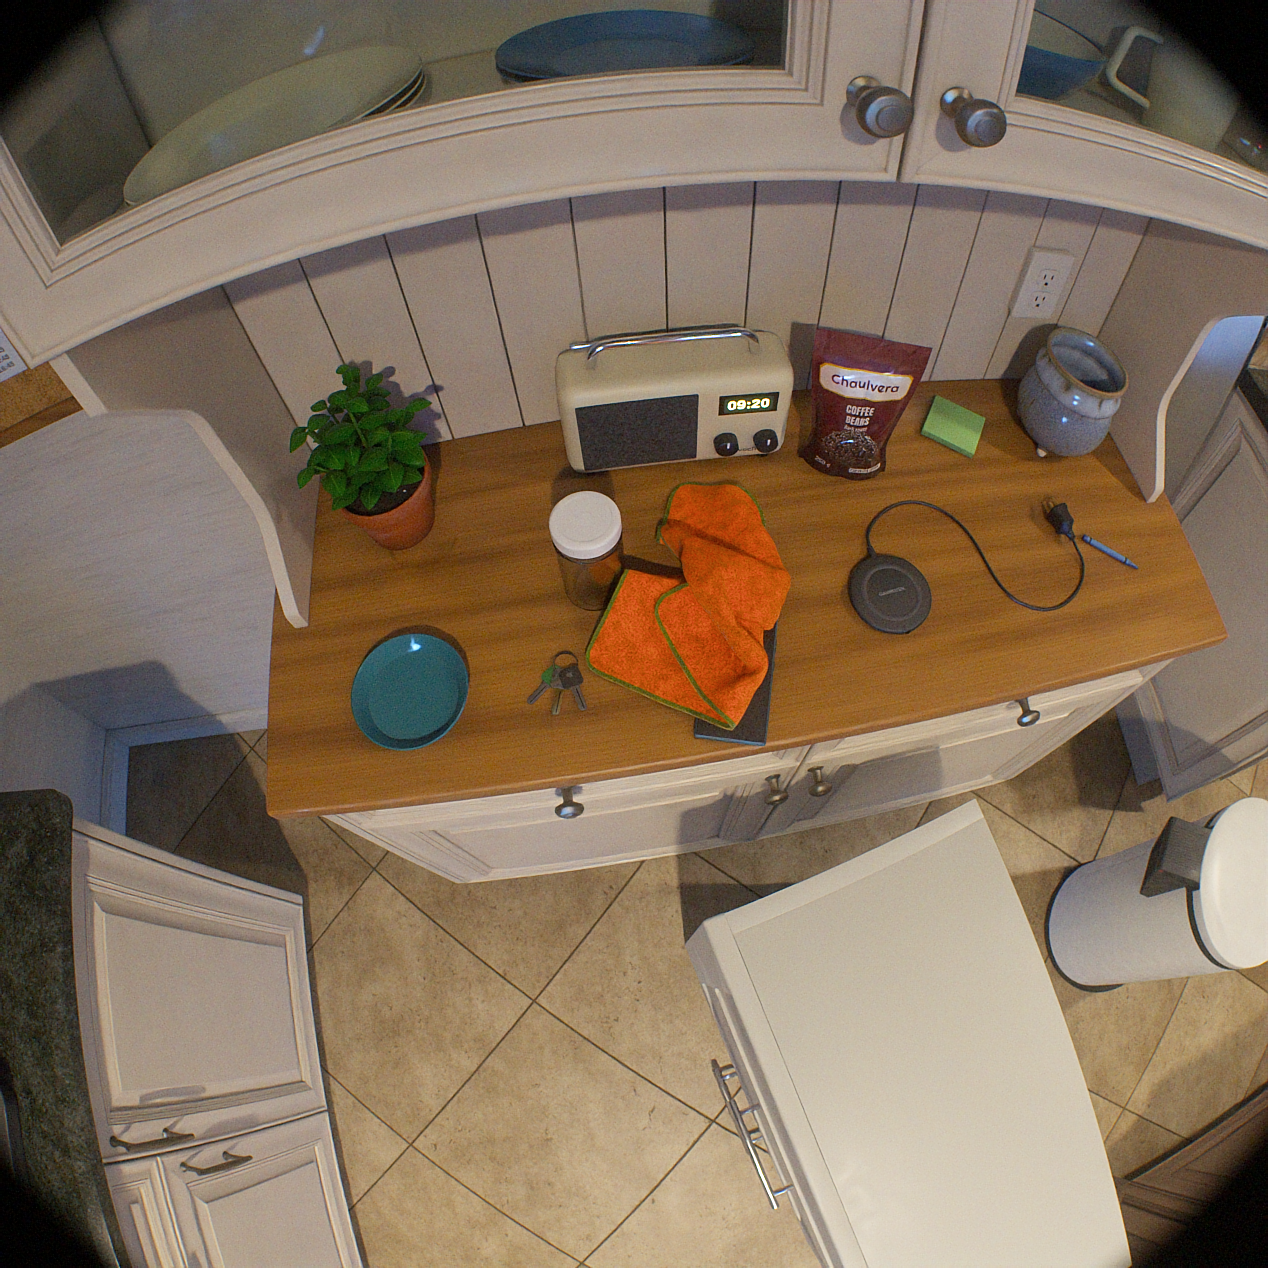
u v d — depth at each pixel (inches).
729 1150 48.69
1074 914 49.87
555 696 30.32
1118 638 30.03
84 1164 19.39
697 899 58.44
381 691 30.77
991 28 10.06
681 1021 54.03
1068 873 56.07
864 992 27.92
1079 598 31.07
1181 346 26.97
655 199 25.61
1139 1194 35.18
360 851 61.36
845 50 11.07
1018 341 34.42
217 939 41.00
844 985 28.15
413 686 30.80
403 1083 52.13
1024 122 12.34
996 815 59.42
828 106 12.38
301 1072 46.56
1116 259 28.48
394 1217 46.15
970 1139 24.17
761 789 40.87
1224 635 29.62
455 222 25.16
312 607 33.01
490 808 35.69
